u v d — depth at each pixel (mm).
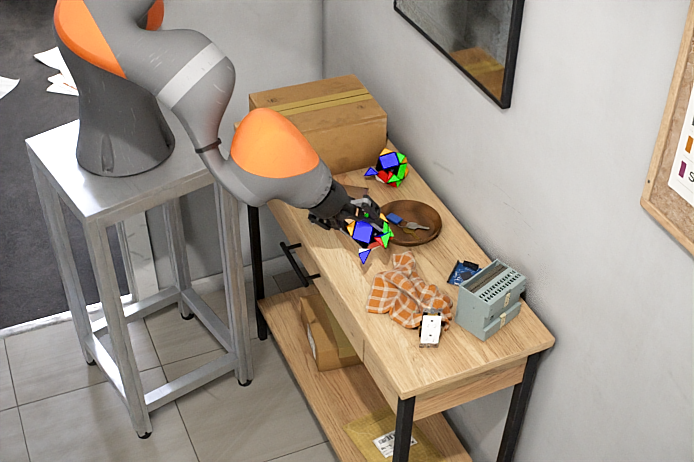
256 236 2463
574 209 1535
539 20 1477
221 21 2324
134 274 2718
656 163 1265
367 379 2386
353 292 1776
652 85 1250
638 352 1455
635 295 1426
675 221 1265
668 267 1325
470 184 1884
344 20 2298
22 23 4428
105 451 2405
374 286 1781
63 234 2312
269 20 2382
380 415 2279
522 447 1967
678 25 1162
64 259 2359
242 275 2320
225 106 1503
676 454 1414
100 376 2618
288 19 2404
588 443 1685
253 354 2700
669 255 1316
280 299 2620
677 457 1413
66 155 2075
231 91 1498
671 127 1219
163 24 2259
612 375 1549
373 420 2263
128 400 2346
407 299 1751
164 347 2715
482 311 1634
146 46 1432
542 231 1657
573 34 1398
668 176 1254
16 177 3388
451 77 1834
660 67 1222
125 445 2424
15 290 2898
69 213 3217
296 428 2484
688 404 1354
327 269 1828
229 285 2325
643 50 1247
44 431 2451
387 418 2265
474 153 1830
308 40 2473
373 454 2182
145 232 2634
